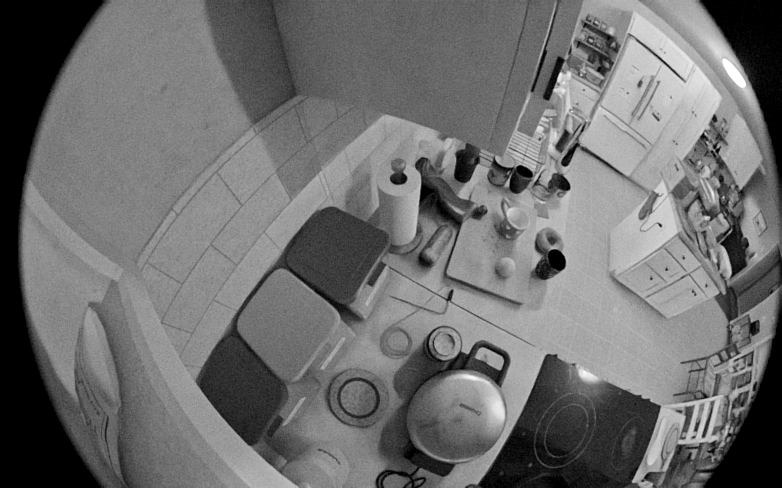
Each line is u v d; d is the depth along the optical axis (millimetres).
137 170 130
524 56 123
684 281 905
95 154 68
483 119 192
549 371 513
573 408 450
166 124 142
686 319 1263
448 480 390
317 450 373
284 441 428
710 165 1099
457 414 394
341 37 180
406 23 144
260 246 373
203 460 67
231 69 178
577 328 1403
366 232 442
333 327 360
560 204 789
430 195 715
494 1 97
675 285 1001
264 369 319
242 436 254
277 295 380
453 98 190
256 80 218
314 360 342
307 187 420
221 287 317
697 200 656
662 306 1221
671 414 320
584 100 1943
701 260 685
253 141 264
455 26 130
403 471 407
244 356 325
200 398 107
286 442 427
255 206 324
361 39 175
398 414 484
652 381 1062
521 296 602
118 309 104
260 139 273
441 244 649
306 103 310
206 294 289
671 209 911
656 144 1566
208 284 287
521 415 464
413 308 613
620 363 1220
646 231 1199
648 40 744
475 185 787
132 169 123
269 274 427
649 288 1252
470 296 627
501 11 102
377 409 480
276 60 224
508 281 623
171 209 191
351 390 501
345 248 425
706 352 947
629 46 959
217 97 185
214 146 218
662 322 1316
